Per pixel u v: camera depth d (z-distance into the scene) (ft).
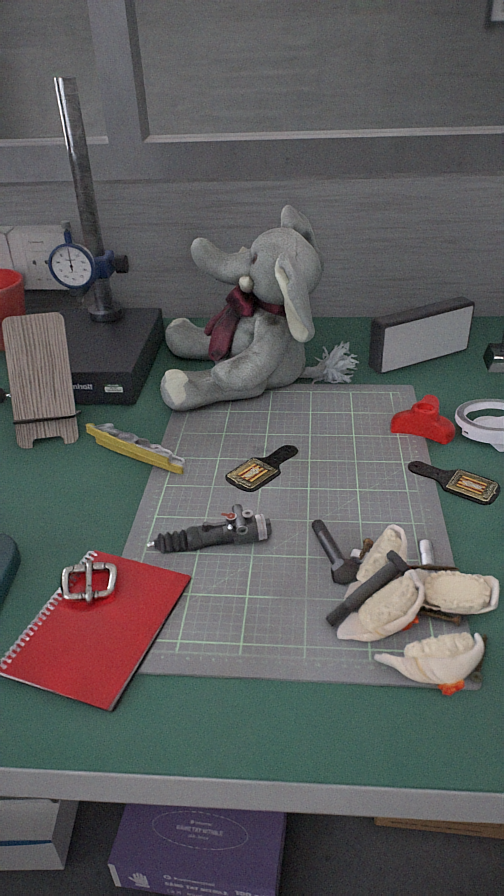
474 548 1.976
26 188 3.216
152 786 1.466
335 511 2.124
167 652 1.693
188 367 3.004
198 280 3.421
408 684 1.589
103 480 2.323
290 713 1.548
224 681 1.627
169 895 3.150
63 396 2.508
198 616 1.787
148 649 1.700
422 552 1.902
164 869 3.028
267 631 1.736
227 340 2.654
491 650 1.673
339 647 1.686
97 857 3.302
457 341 2.973
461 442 2.434
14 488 2.304
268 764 1.448
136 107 3.065
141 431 2.576
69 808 3.374
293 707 1.561
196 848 3.097
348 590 1.822
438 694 1.575
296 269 2.386
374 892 3.129
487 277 3.301
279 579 1.888
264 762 1.452
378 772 1.424
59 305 3.558
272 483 2.257
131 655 1.669
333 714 1.542
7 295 3.052
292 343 2.705
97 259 2.895
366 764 1.440
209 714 1.554
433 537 2.008
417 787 1.396
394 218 3.171
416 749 1.464
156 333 3.071
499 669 1.626
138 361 2.751
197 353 2.996
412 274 3.320
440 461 2.342
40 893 3.178
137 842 3.129
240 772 1.435
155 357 3.062
